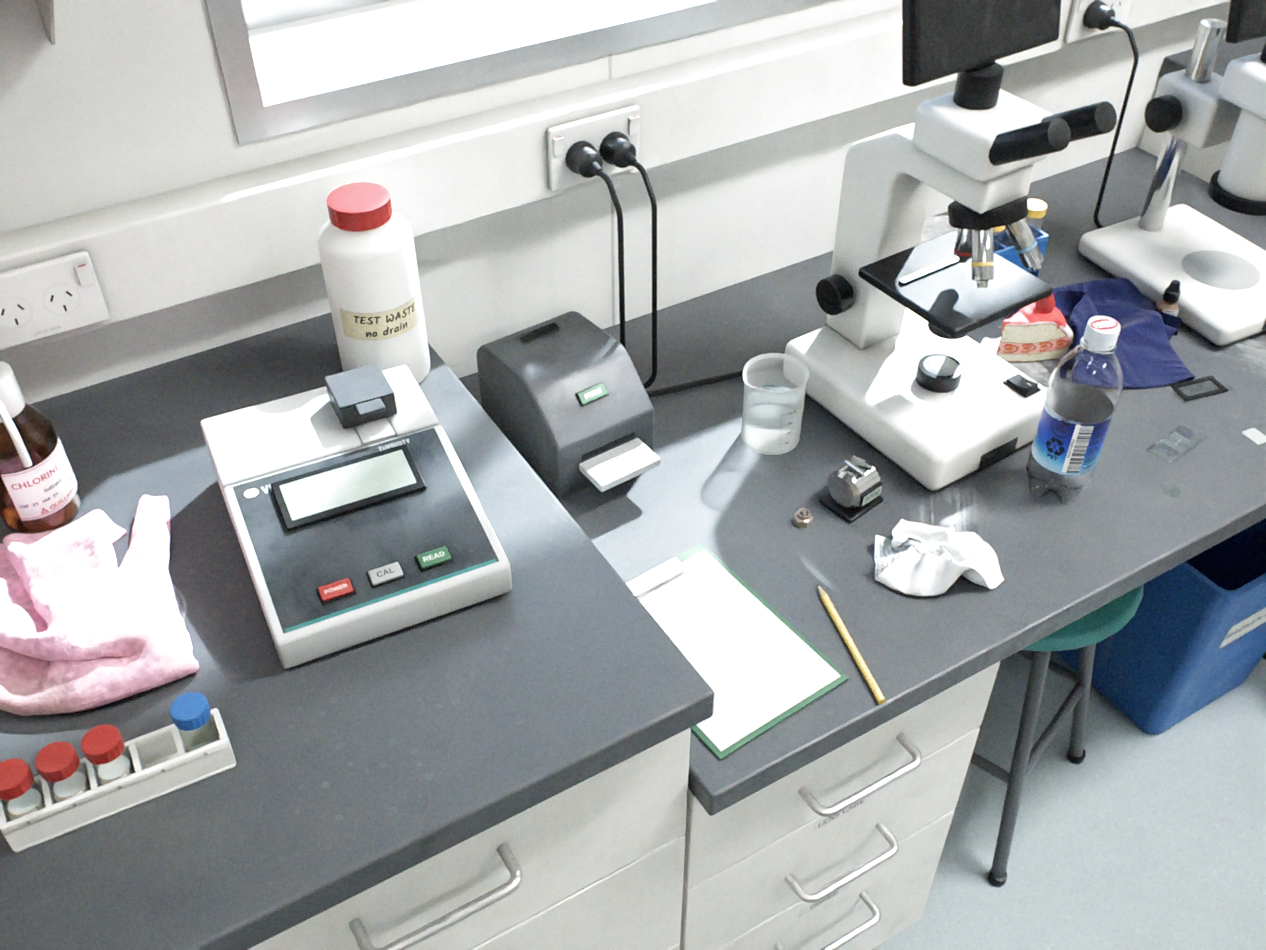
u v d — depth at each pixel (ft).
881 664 3.887
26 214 3.768
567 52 4.412
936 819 4.857
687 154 4.779
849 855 4.584
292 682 3.221
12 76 3.524
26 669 3.207
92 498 3.766
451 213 4.372
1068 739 6.644
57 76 3.587
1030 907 5.907
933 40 3.718
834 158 5.443
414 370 4.138
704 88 4.636
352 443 3.590
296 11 4.493
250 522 3.381
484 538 3.407
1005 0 3.818
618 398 4.429
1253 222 5.950
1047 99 5.967
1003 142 3.773
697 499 4.475
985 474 4.570
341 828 2.891
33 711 3.106
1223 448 4.675
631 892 3.822
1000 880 5.950
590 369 4.409
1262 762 6.525
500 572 3.364
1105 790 6.400
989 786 6.422
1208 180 6.268
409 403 3.731
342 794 2.961
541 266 4.934
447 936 3.392
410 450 3.585
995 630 3.992
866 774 4.235
